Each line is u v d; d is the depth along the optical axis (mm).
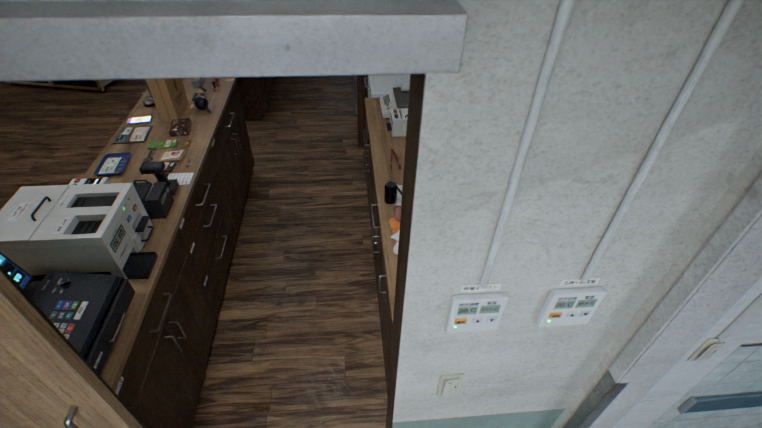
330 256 3085
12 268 1425
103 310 1505
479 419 1437
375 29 478
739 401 1476
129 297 1649
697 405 1466
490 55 573
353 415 2239
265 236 3225
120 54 473
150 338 1711
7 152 3998
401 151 2598
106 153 2434
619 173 737
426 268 869
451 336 1057
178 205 2106
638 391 1190
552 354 1167
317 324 2653
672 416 1575
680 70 613
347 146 4185
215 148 2679
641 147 703
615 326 1093
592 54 585
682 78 622
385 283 2050
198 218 2321
